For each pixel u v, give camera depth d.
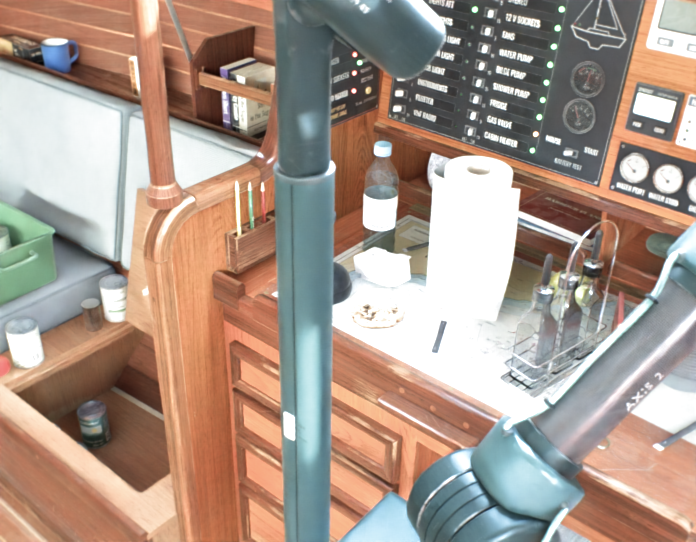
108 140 2.266
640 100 1.385
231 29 2.330
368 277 1.563
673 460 1.195
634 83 1.393
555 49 1.461
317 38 0.650
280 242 0.745
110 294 2.295
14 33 2.832
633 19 1.361
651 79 1.373
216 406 1.702
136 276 2.273
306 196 0.710
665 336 0.807
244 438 1.716
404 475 1.438
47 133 2.402
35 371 2.171
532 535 0.827
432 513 0.871
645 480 1.161
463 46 1.575
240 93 2.110
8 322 2.145
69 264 2.367
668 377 1.322
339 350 1.385
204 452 1.728
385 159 1.840
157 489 1.825
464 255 1.449
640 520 1.109
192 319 1.552
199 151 2.074
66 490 1.927
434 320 1.473
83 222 2.405
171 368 1.541
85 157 2.332
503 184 1.416
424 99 1.666
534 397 1.297
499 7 1.505
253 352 1.580
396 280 1.522
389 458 1.413
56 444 1.934
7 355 2.208
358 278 1.584
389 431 1.406
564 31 1.441
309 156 0.695
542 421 0.845
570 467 0.833
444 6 1.576
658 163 1.403
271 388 1.577
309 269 0.748
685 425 1.257
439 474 0.888
